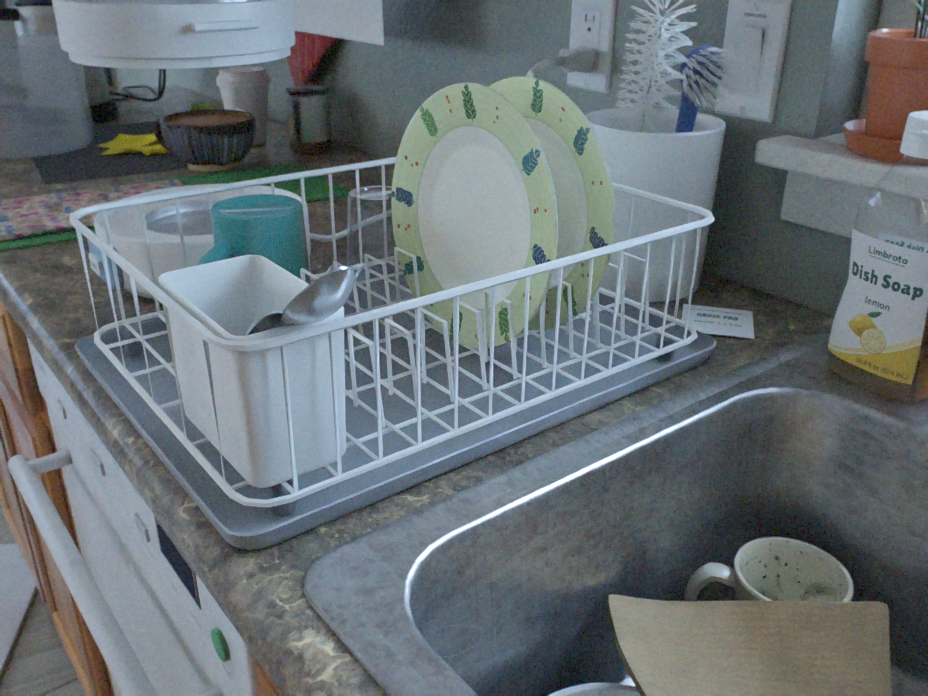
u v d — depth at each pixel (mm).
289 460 508
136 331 725
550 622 599
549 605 592
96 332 710
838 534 698
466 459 578
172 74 2089
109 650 690
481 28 1137
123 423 633
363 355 734
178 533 535
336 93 1484
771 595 703
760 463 706
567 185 667
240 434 492
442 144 684
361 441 569
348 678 415
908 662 667
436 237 720
